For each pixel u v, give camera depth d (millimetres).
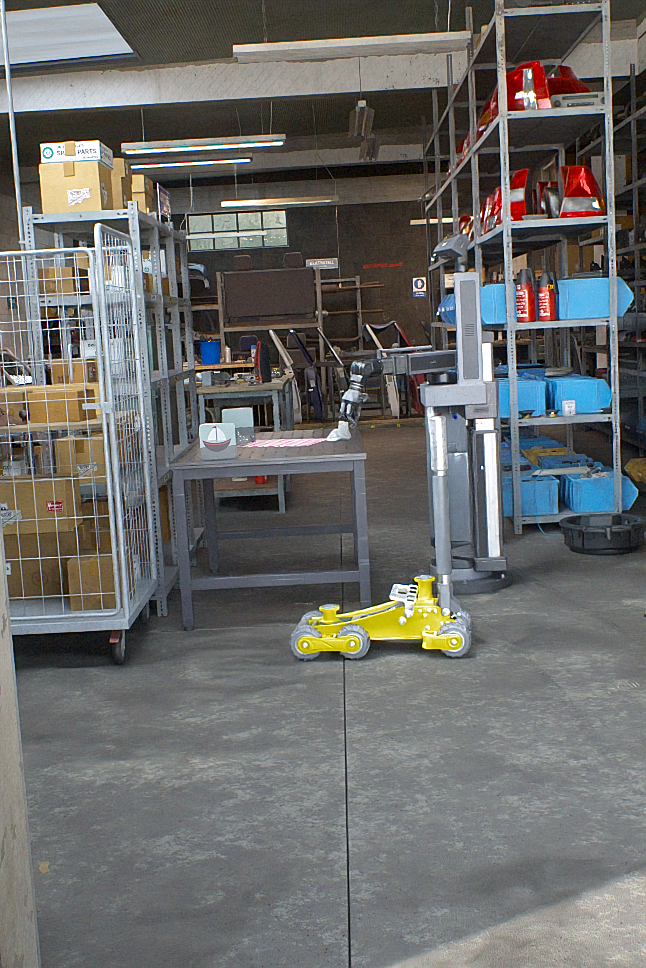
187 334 7384
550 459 8432
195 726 4149
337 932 2696
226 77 11310
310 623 5073
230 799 3490
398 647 5002
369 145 13888
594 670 4535
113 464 4840
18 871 2351
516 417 7294
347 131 16324
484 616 5435
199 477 5383
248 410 6379
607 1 6988
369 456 12060
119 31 9955
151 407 5640
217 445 5434
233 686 4587
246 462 5365
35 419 5050
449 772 3603
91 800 3540
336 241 19993
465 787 3482
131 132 13917
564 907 2751
